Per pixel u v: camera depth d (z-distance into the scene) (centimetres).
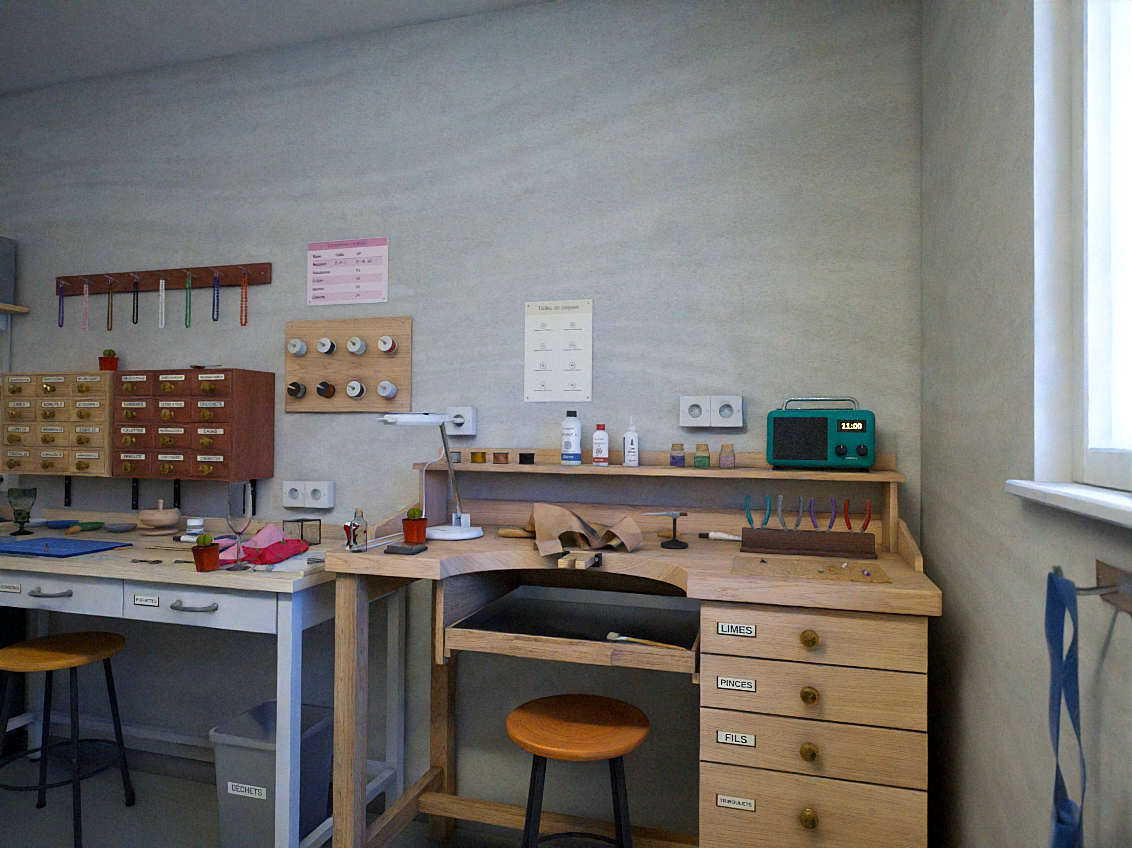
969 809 138.0
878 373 192.2
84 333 270.3
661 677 207.3
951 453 154.0
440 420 184.0
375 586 182.3
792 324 198.6
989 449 125.5
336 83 241.1
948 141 158.0
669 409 207.8
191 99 258.0
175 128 259.8
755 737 143.4
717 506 203.6
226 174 253.1
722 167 204.7
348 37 240.0
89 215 270.5
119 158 266.9
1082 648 86.1
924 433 183.8
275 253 246.8
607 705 177.8
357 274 237.1
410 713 229.6
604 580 204.4
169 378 234.5
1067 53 102.5
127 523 253.9
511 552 174.1
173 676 256.2
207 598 182.2
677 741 205.7
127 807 234.2
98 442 242.6
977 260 133.8
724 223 204.3
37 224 277.9
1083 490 86.9
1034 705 102.5
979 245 132.4
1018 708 109.4
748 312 202.0
